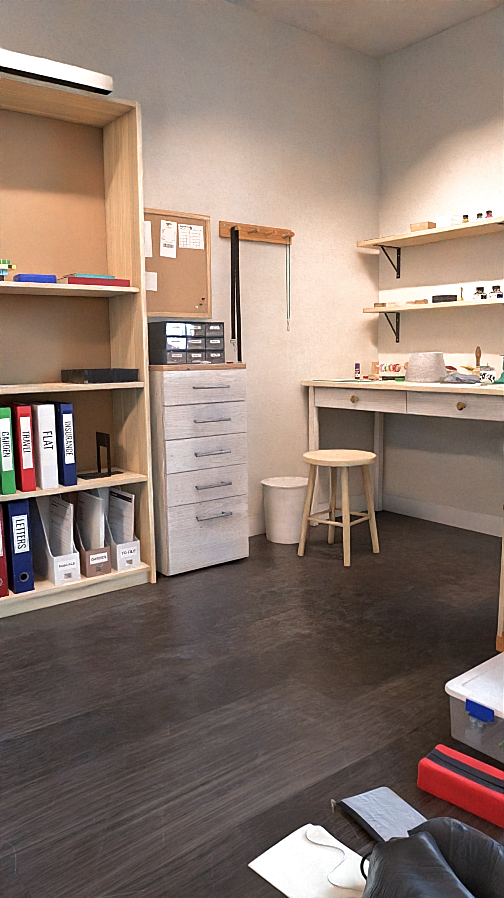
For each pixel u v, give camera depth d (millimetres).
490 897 962
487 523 3227
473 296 3053
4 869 1135
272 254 3170
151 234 2757
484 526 3243
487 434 3192
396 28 3122
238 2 2873
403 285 3505
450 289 3275
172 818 1269
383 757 1457
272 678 1827
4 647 2037
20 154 2387
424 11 2958
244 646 2032
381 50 3361
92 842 1204
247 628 2166
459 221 3098
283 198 3173
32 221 2442
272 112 3079
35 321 2491
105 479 2486
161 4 2678
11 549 2275
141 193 2396
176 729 1580
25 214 2423
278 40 3055
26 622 2230
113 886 1100
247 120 2999
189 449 2646
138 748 1503
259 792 1345
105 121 2490
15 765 1439
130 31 2611
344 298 3491
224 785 1368
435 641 2043
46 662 1935
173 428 2591
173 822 1258
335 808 1292
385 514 3657
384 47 3326
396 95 3408
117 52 2588
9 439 2217
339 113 3333
